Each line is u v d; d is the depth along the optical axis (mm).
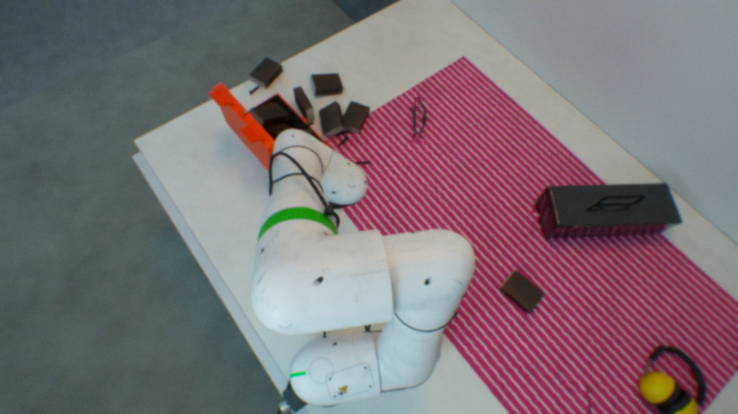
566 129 1362
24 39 2363
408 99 1390
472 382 1027
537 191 1259
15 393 1605
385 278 475
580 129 1363
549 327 1089
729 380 1049
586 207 1125
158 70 2298
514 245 1183
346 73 1430
